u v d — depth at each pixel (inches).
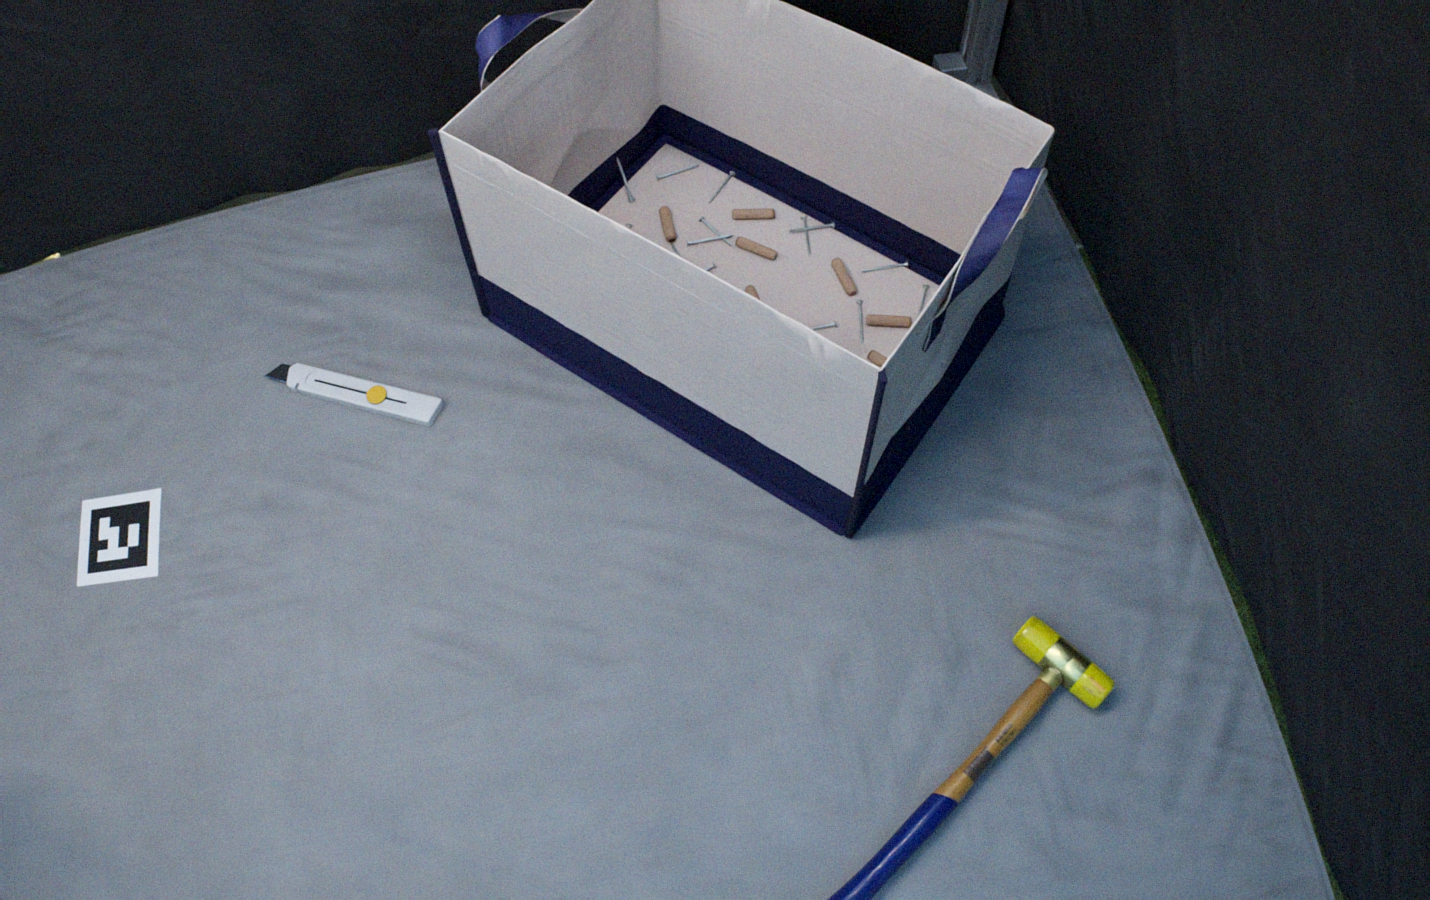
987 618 36.46
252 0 36.59
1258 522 34.69
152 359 41.45
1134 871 32.32
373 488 38.80
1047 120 43.76
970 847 32.93
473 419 40.05
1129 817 33.16
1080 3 38.31
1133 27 35.15
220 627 36.31
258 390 40.71
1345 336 27.90
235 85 39.76
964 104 34.96
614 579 37.22
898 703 35.17
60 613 36.40
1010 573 37.18
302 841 32.94
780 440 35.77
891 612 36.61
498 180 33.76
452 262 43.31
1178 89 33.33
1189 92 32.63
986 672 35.59
